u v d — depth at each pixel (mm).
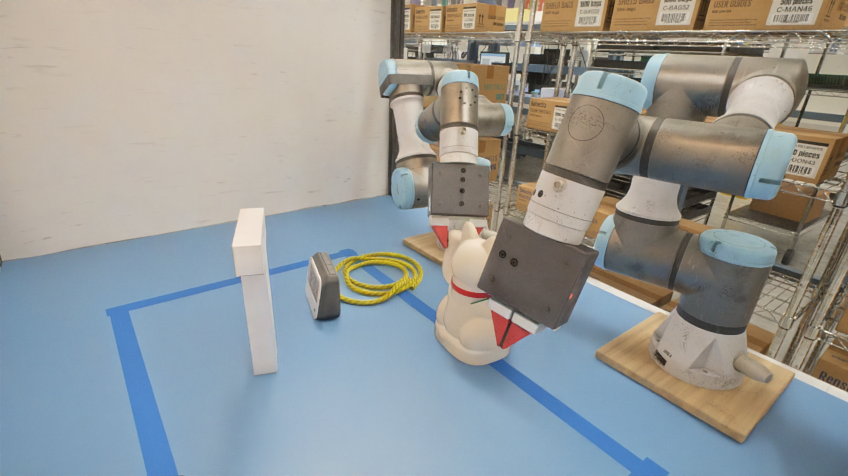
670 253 621
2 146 840
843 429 582
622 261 663
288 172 1214
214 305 788
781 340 1384
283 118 1154
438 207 691
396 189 934
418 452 518
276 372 634
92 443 509
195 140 1045
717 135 407
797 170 1286
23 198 886
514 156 2112
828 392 653
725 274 579
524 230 441
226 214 1152
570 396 616
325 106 1212
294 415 561
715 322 604
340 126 1261
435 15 2387
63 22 837
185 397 581
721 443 551
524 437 546
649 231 631
